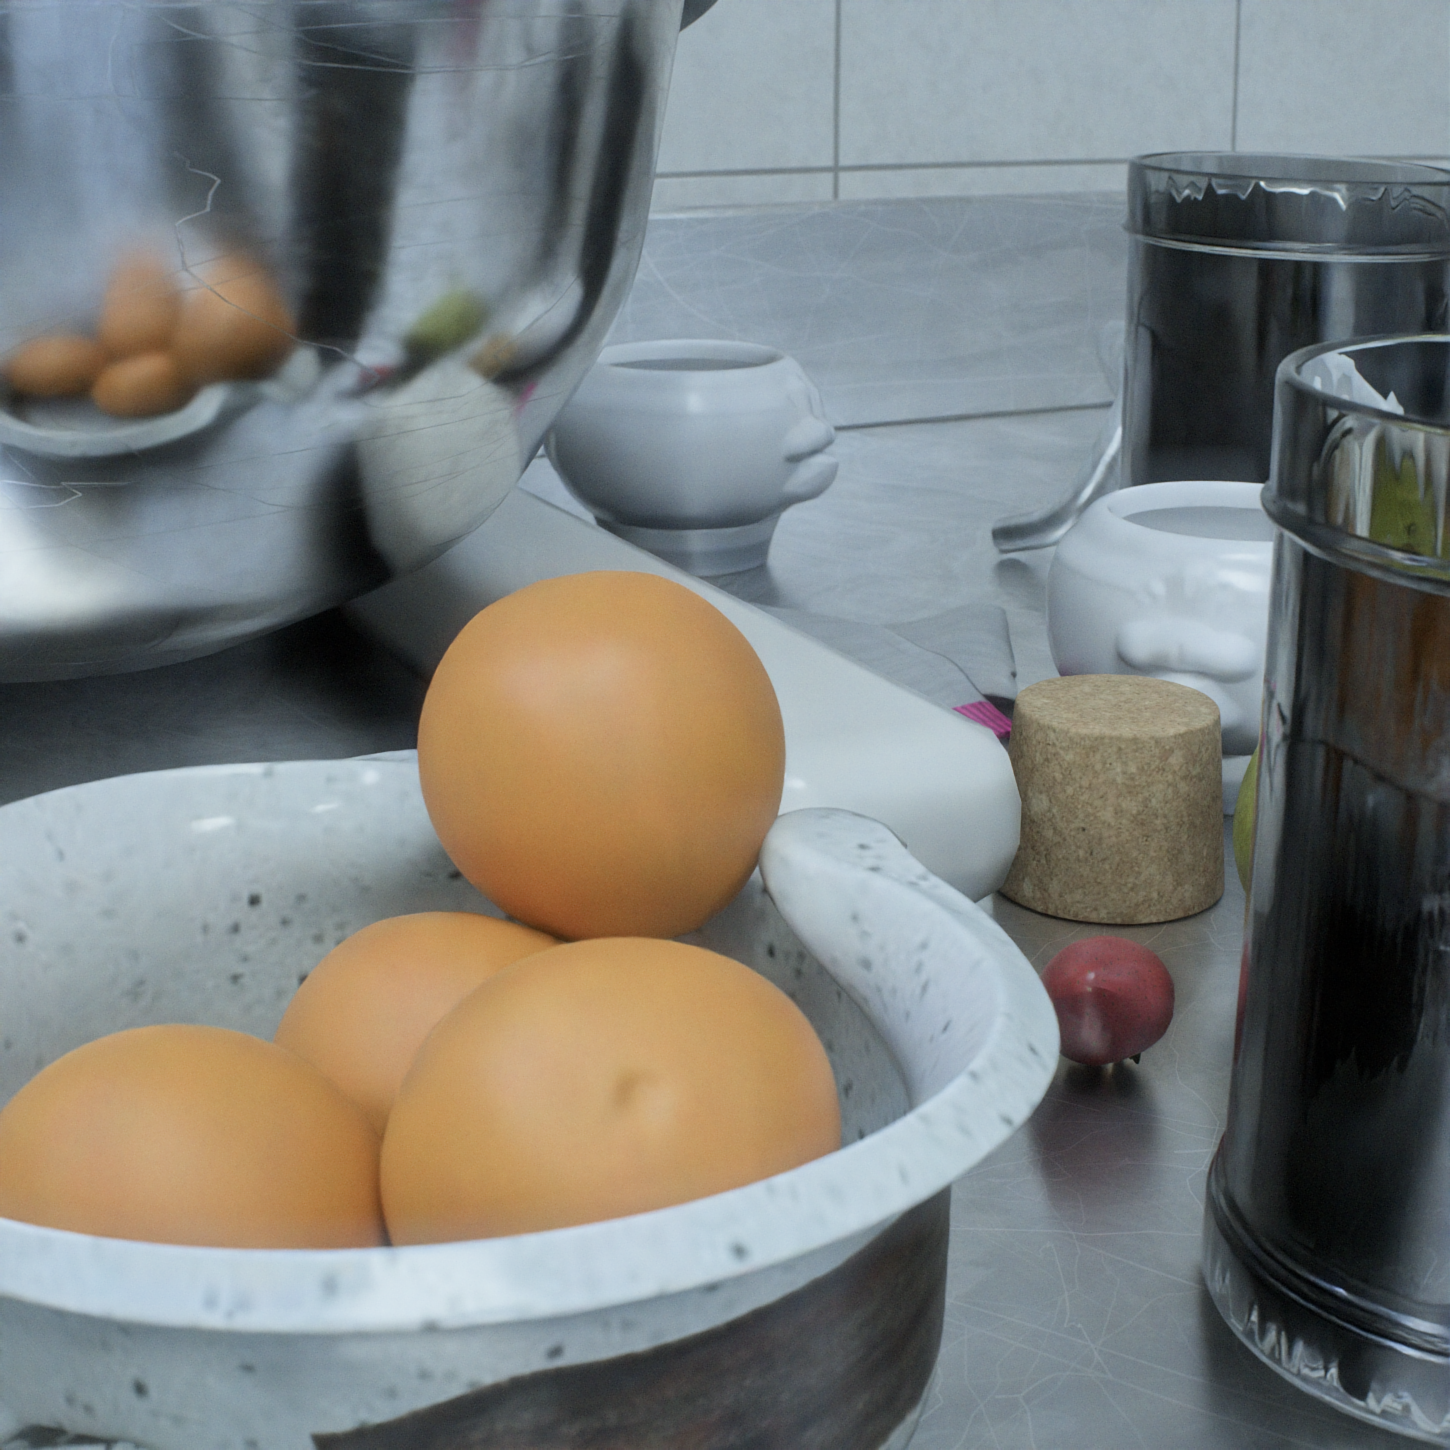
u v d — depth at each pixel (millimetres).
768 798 307
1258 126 1024
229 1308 209
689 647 299
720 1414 242
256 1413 229
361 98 336
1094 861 461
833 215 907
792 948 333
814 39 915
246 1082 256
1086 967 385
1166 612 498
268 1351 224
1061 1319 328
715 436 686
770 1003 257
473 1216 240
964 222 934
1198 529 564
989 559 739
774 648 467
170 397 341
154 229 328
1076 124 981
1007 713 591
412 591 548
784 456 699
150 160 323
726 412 687
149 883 331
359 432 366
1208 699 476
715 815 297
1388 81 1051
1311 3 1019
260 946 342
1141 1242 348
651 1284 215
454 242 360
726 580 713
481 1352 227
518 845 296
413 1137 248
